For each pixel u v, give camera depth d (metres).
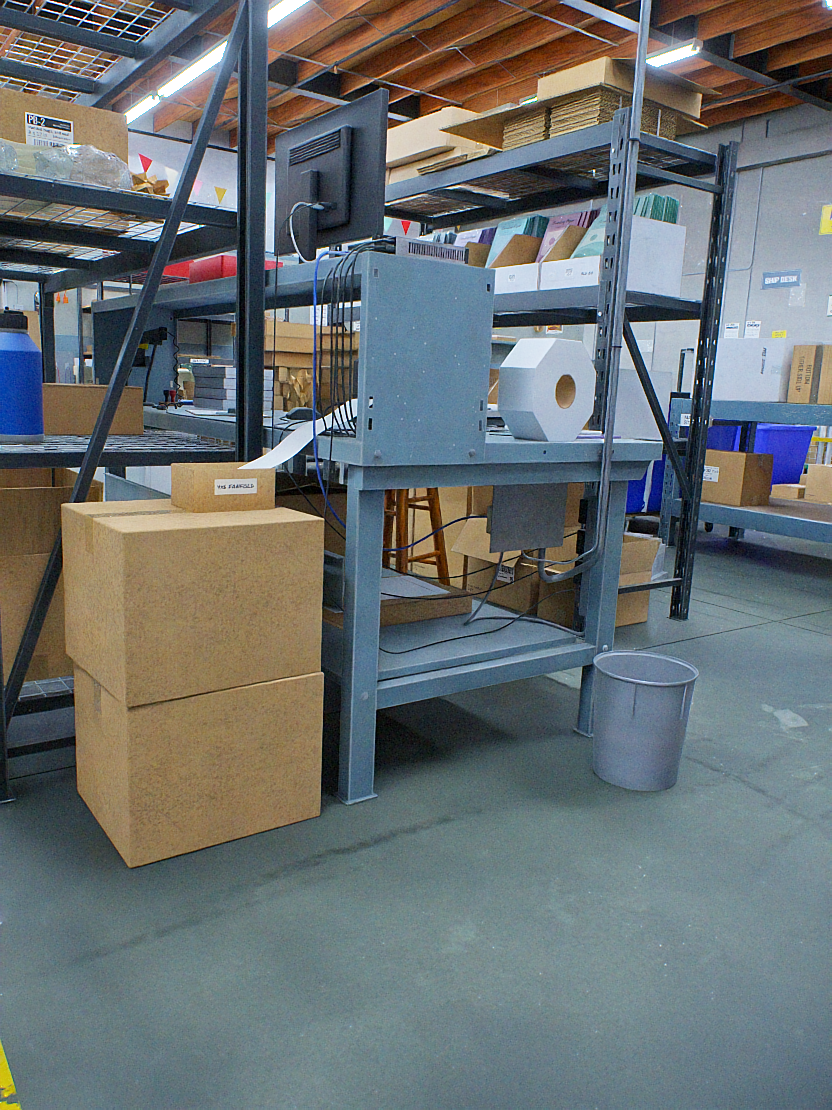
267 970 1.333
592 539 2.246
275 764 1.726
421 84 10.580
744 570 4.645
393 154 4.285
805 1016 1.284
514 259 3.551
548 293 3.220
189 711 1.597
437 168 3.672
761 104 10.874
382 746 2.178
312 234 2.031
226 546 1.580
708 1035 1.237
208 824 1.663
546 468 1.992
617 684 1.964
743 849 1.755
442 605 2.378
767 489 5.051
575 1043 1.211
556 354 1.952
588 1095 1.122
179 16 2.130
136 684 1.522
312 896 1.530
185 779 1.617
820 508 5.019
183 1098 1.089
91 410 2.192
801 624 3.564
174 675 1.563
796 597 4.055
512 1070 1.158
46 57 10.798
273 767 1.725
